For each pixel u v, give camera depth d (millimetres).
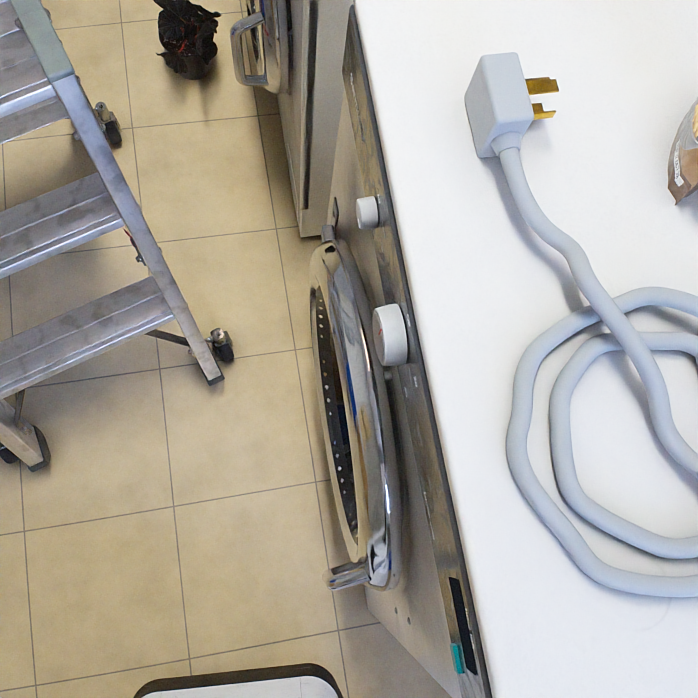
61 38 1735
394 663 1434
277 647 1425
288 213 1665
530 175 626
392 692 1420
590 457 566
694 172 597
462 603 574
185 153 1683
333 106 1135
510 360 581
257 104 1731
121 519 1463
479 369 577
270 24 1085
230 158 1689
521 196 581
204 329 1578
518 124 577
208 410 1533
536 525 549
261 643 1424
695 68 669
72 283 1581
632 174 634
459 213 612
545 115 607
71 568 1432
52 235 1051
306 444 1531
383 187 645
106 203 1071
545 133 638
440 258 600
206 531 1470
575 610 535
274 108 1732
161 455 1501
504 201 618
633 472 566
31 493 1462
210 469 1502
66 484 1472
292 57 1164
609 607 538
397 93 637
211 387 1546
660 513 559
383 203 655
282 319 1598
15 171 1637
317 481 1513
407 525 869
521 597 535
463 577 561
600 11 677
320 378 1207
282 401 1550
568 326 576
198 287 1602
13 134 1347
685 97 660
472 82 610
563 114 644
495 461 559
